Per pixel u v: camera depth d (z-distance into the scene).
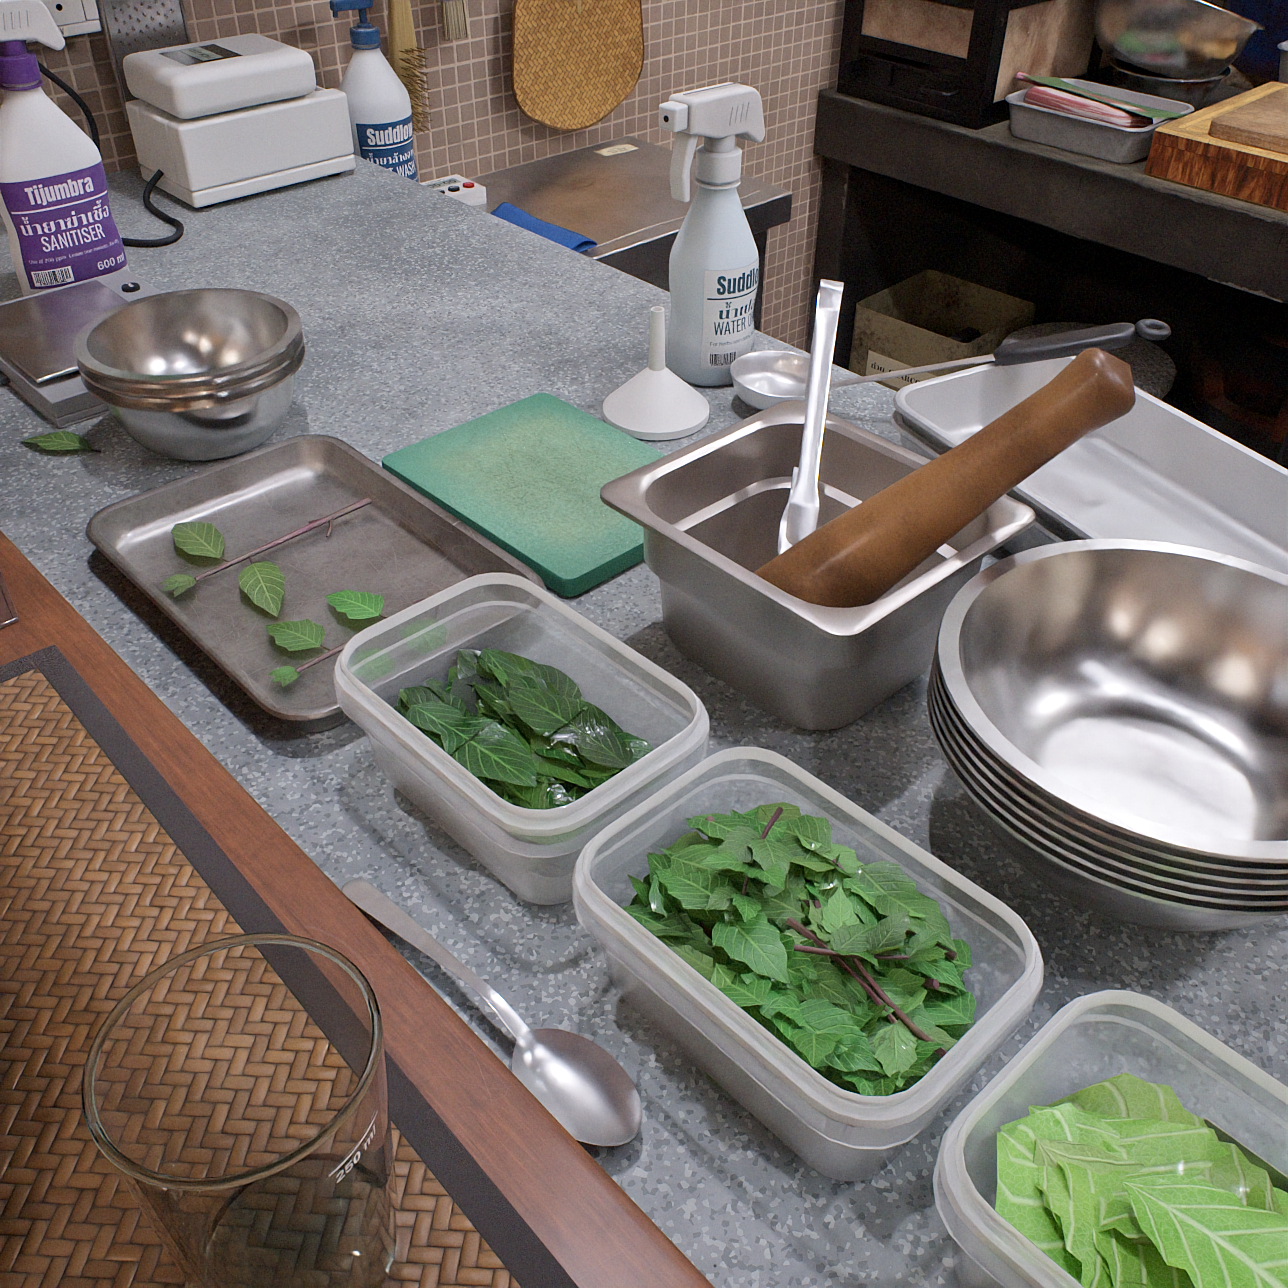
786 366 0.971
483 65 1.621
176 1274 0.386
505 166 1.718
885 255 2.321
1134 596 0.638
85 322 0.991
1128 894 0.514
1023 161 1.857
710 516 0.727
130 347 0.902
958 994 0.480
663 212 1.568
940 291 2.425
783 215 1.642
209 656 0.678
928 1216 0.462
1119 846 0.488
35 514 0.827
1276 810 0.580
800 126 2.088
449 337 1.046
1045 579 0.628
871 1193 0.469
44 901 0.500
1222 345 2.280
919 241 2.375
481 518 0.802
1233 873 0.478
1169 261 1.757
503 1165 0.418
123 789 0.550
